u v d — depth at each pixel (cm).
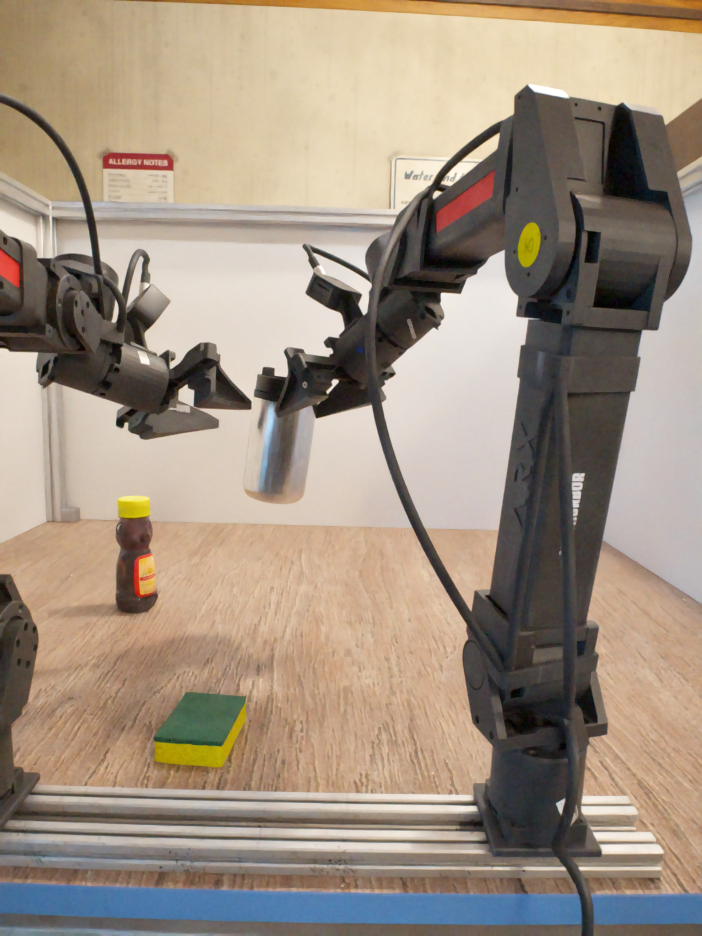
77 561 108.6
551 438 36.9
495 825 42.6
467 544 127.7
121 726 58.2
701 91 196.3
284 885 40.3
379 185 196.6
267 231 131.3
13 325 47.5
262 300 133.2
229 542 124.1
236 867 40.9
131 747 54.9
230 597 93.3
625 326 35.3
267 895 39.9
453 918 40.3
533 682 40.1
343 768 53.0
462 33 191.2
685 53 194.5
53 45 187.0
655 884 41.0
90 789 45.9
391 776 52.0
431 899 40.1
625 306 37.1
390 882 40.8
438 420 137.2
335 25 189.5
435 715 61.9
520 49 192.5
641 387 117.7
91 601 89.8
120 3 186.1
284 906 40.0
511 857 41.0
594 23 192.2
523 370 38.9
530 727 42.2
